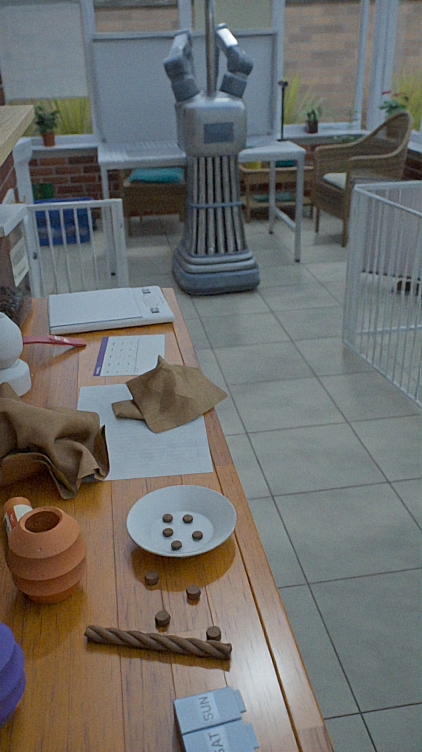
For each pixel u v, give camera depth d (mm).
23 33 5042
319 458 2383
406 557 1923
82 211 4864
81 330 1140
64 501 729
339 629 1697
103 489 747
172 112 4646
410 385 2856
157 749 472
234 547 656
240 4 5204
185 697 485
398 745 1417
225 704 476
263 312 3657
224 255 3847
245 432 2553
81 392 954
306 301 3789
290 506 2145
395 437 2493
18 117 971
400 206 2535
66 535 575
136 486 750
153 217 5670
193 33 4428
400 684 1549
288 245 4808
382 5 5369
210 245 3824
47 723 492
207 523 678
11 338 915
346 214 4602
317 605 1771
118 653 547
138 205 5038
